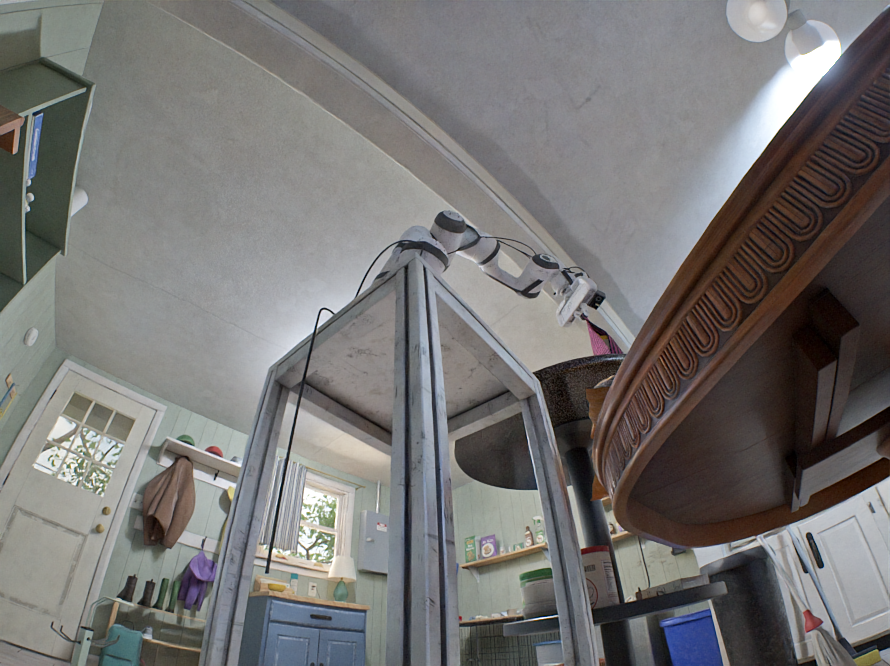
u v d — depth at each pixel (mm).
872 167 124
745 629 921
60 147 1045
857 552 865
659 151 1325
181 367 2571
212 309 2143
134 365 2569
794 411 459
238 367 2554
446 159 1243
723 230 249
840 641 694
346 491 3657
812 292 277
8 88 668
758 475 670
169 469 2600
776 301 206
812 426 389
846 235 153
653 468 594
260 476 570
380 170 1519
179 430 2865
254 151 1440
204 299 2083
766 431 507
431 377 398
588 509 925
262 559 2744
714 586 553
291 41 933
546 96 1227
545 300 2036
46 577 1676
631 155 1363
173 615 2094
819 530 1051
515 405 720
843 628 775
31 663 1160
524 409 691
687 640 1496
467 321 562
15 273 1161
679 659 1474
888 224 196
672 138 1267
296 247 1825
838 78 132
